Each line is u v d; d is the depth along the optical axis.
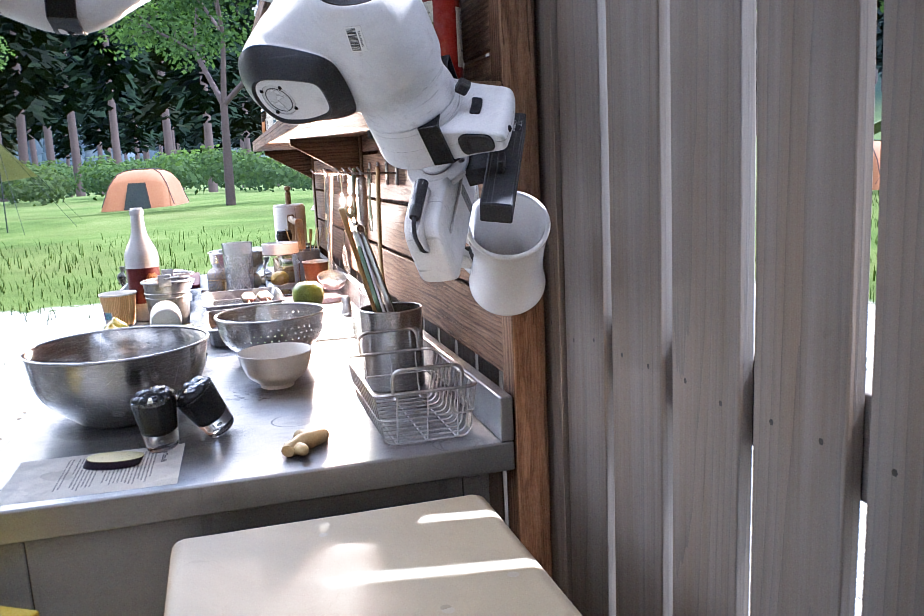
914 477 0.516
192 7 26.315
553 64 1.003
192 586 0.808
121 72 48.021
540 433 1.103
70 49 47.684
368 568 0.830
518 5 1.007
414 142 0.747
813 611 0.623
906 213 0.503
